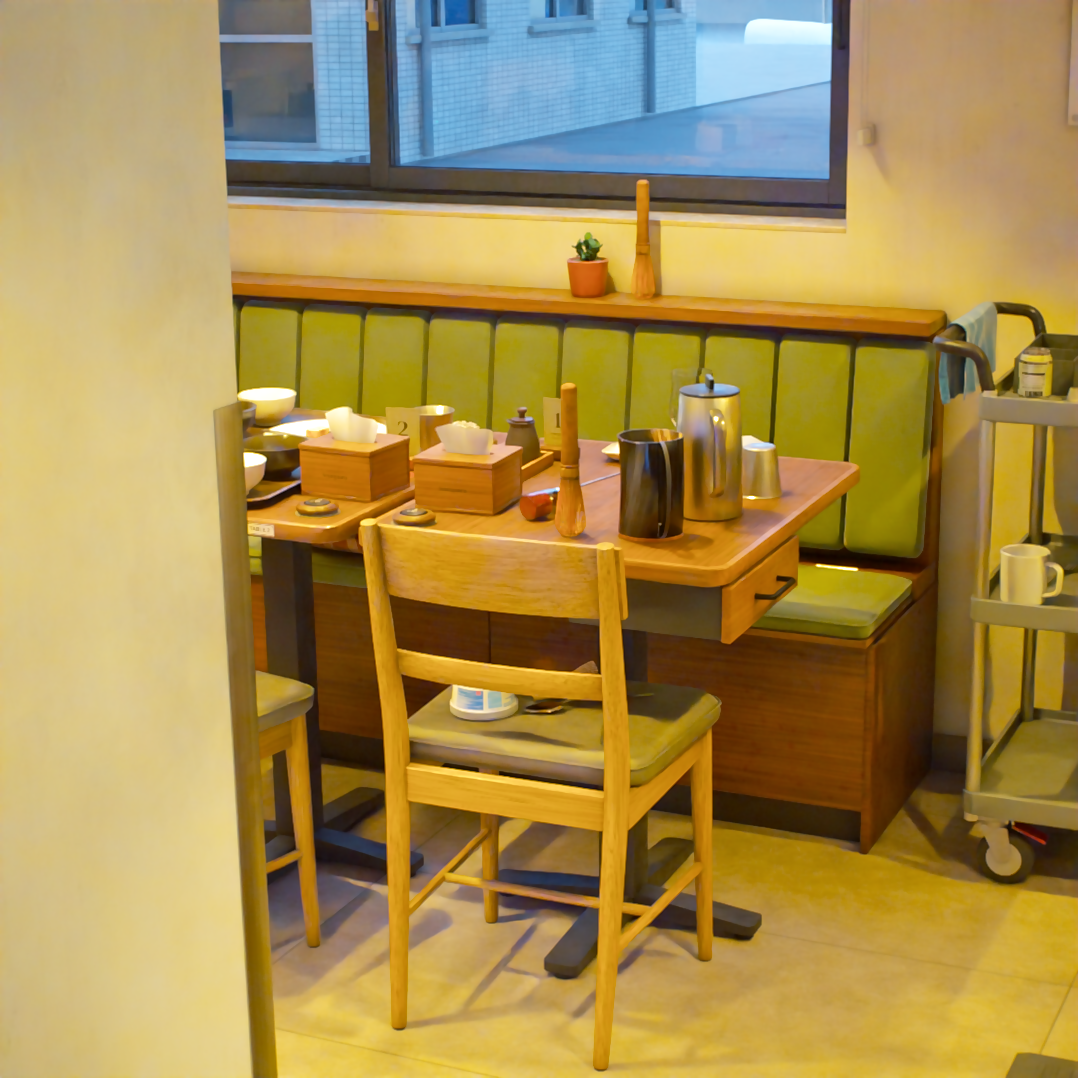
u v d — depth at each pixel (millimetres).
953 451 4063
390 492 3451
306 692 3386
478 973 3415
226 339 1576
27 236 1353
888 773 3922
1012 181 3890
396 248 4450
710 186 4274
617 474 3559
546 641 4005
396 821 3177
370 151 4571
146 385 1489
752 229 4119
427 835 3954
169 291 1503
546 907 3649
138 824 1532
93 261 1419
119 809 1508
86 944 1487
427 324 4350
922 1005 3288
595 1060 3107
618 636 2940
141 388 1483
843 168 4153
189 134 1506
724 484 3202
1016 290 3936
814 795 3854
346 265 4509
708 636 3065
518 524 3261
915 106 3929
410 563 3026
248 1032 1703
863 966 3418
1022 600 3582
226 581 1606
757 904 3648
